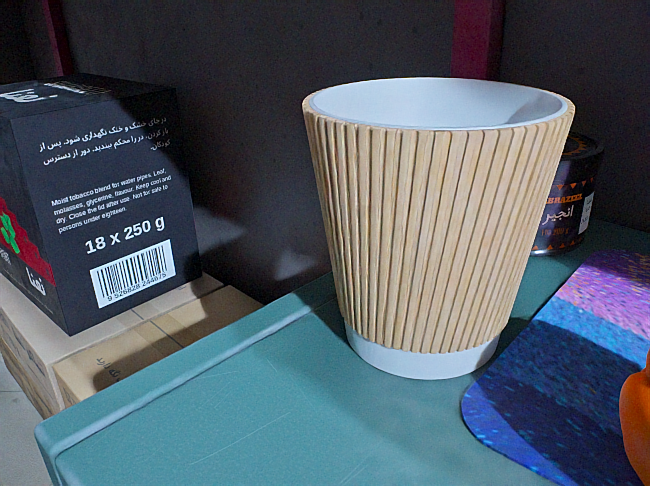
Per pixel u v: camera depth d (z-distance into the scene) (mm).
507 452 187
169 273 736
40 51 1078
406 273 196
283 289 726
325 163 196
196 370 237
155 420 209
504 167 172
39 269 642
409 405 213
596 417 201
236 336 258
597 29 352
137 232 681
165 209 703
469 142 165
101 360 610
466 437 197
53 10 929
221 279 842
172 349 626
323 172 202
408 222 184
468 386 222
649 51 335
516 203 183
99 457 192
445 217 181
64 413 213
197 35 674
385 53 481
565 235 318
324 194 208
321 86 551
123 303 695
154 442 198
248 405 215
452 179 173
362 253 202
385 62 484
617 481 174
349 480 181
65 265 622
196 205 821
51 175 581
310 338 255
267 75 605
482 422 201
